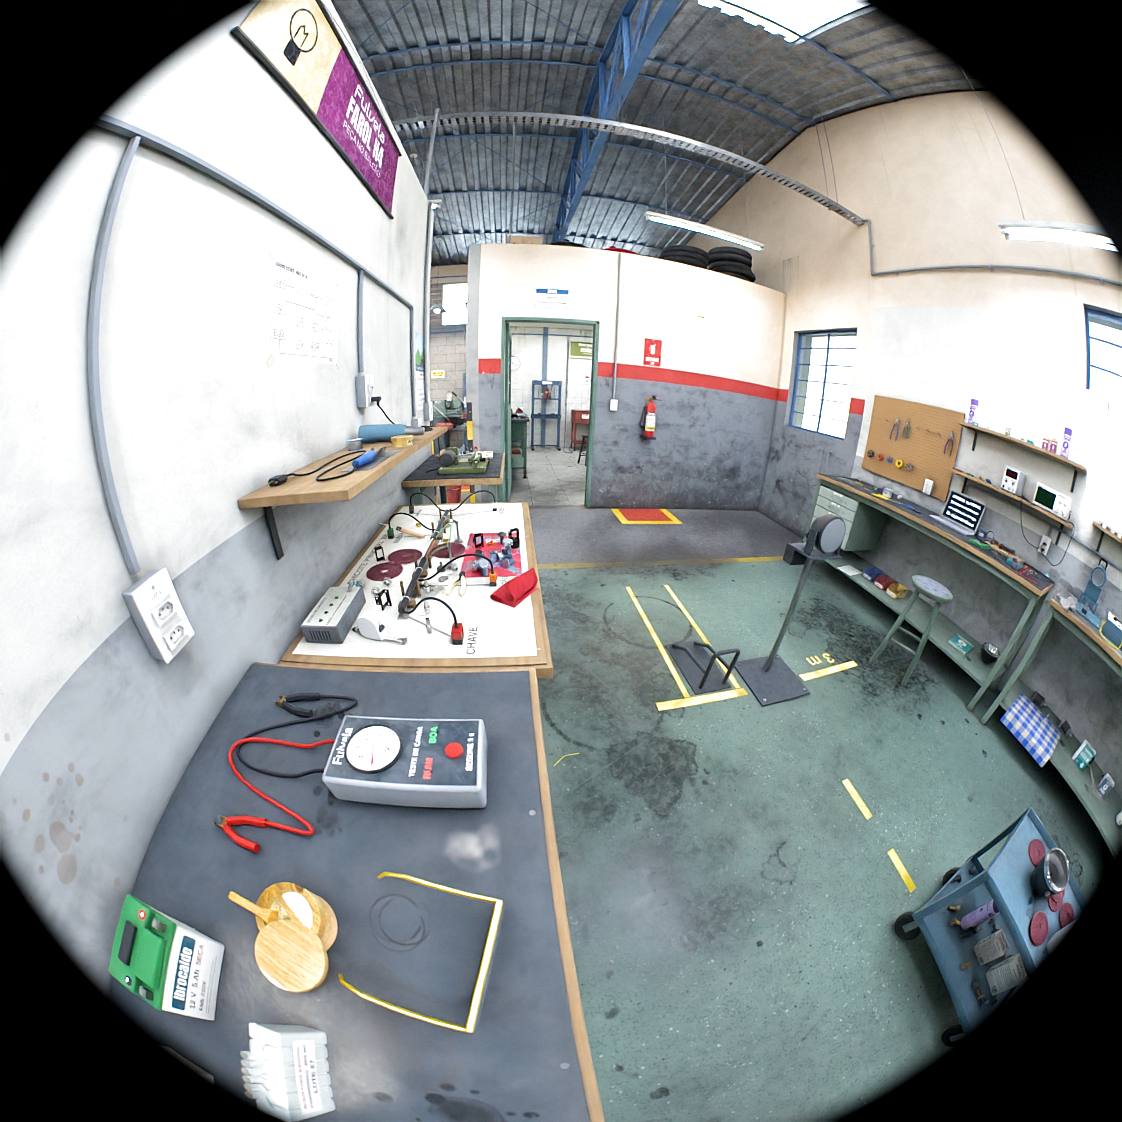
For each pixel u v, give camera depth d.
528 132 2.561
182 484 0.380
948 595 1.311
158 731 0.279
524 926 0.244
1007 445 1.171
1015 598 1.180
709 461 4.077
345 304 0.866
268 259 0.455
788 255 2.912
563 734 1.424
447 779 0.354
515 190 3.825
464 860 0.310
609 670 1.793
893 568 2.373
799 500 3.625
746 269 3.251
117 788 0.167
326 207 0.580
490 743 0.469
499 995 0.170
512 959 0.209
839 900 0.621
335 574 0.970
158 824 0.207
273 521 0.647
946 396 1.623
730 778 1.187
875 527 2.385
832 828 0.889
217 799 0.288
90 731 0.157
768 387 3.724
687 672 1.766
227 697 0.459
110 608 0.234
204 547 0.440
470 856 0.315
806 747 1.267
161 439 0.320
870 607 2.294
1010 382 1.015
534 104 1.981
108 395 0.200
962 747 0.989
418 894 0.263
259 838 0.266
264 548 0.625
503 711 0.526
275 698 0.482
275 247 0.461
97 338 0.145
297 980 0.112
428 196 3.723
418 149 2.623
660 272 3.052
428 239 1.570
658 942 0.647
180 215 0.186
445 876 0.288
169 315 0.267
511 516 1.496
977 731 1.030
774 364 3.597
